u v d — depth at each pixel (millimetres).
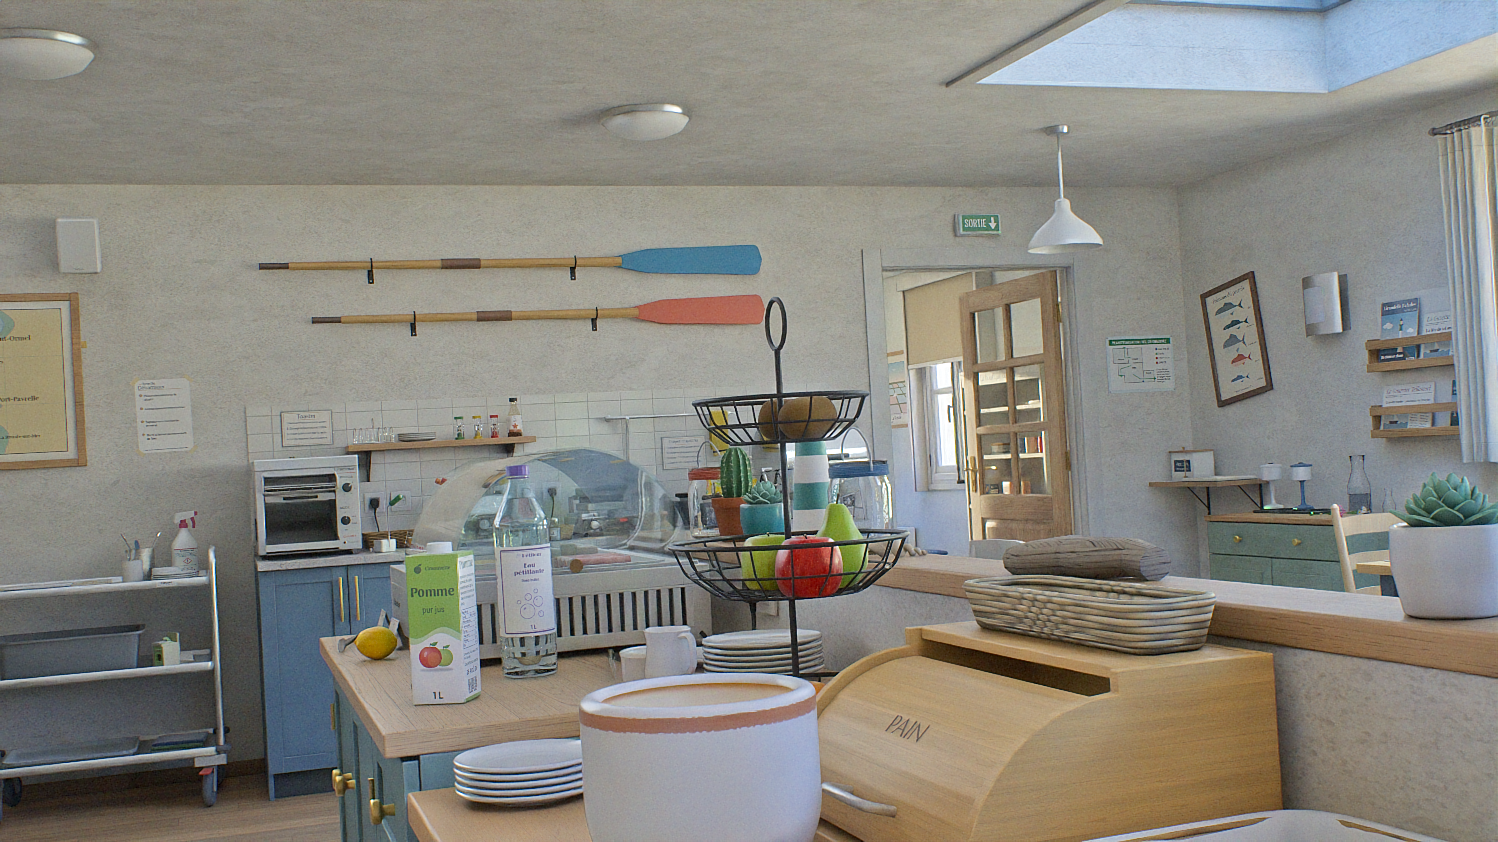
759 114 5704
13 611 6141
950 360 10229
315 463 6070
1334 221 6854
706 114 5653
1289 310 7169
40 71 4277
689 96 5359
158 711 6301
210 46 4417
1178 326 7930
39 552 6179
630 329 6995
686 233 7095
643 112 5441
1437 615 1098
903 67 5123
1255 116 6262
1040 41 4828
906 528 11101
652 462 7000
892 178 7216
